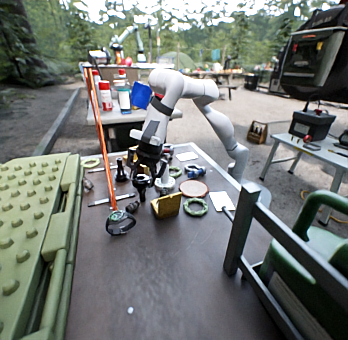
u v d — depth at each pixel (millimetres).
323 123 1492
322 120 1470
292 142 1557
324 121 1484
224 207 427
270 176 1998
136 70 2839
